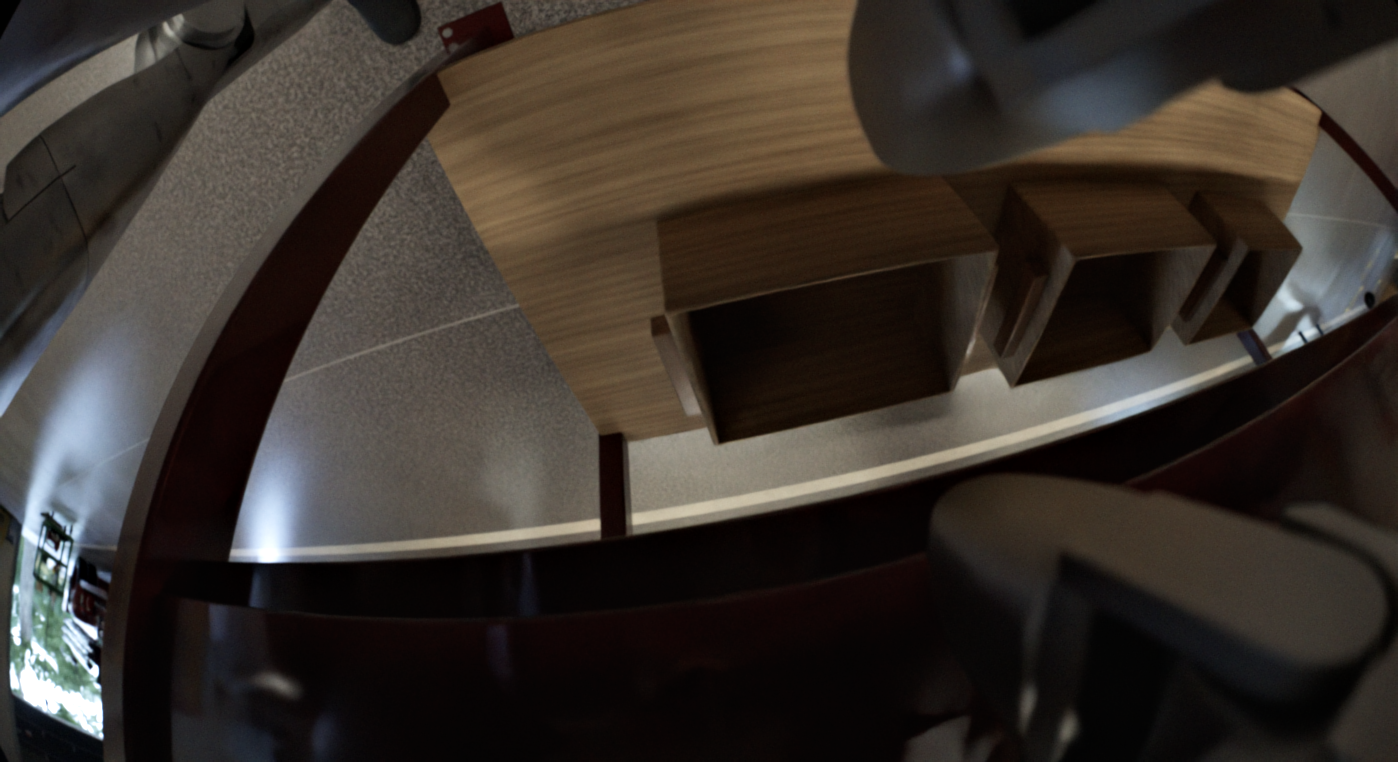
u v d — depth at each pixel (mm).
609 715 64
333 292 766
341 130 531
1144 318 621
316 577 103
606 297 617
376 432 1145
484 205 479
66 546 2427
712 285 454
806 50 387
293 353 188
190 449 117
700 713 63
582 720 64
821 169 501
